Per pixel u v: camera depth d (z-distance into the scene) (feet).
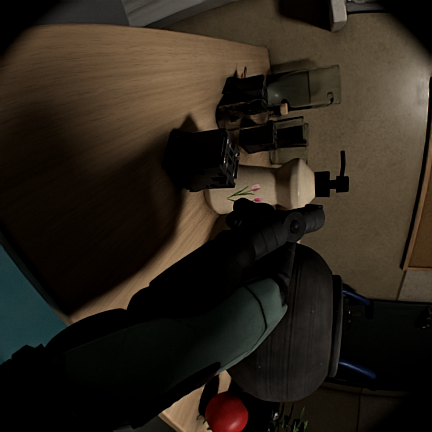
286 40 2.126
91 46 0.512
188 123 0.919
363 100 2.164
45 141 0.436
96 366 0.236
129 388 0.235
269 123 1.396
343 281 3.461
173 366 0.265
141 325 0.273
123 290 0.631
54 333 1.308
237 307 0.318
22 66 0.377
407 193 2.462
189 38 0.906
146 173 0.709
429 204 2.385
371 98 2.127
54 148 0.454
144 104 0.692
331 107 2.313
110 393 0.227
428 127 2.044
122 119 0.618
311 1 1.859
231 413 0.947
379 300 3.374
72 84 0.479
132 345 0.255
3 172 0.369
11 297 1.101
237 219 0.610
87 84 0.514
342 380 4.956
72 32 0.461
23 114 0.393
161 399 0.256
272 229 0.385
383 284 3.222
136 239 0.675
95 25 0.514
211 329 0.294
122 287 0.628
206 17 2.245
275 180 0.922
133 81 0.646
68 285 0.487
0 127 0.358
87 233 0.532
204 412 1.069
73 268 0.499
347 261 3.246
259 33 2.173
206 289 0.306
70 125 0.484
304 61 2.174
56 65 0.440
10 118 0.372
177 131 0.800
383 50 1.863
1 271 1.063
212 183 0.826
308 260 0.872
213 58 1.109
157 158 0.754
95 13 1.469
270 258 0.420
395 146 2.268
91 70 0.519
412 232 2.612
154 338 0.266
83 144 0.516
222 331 0.300
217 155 0.723
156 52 0.729
